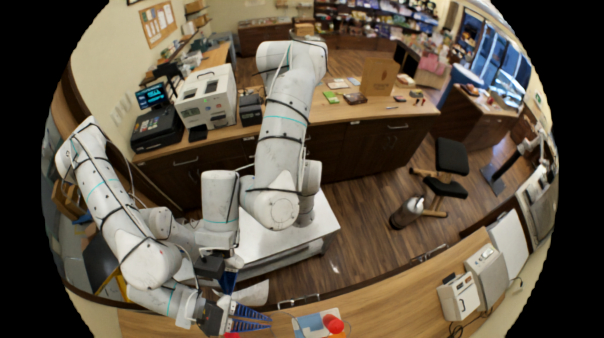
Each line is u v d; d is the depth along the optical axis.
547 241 0.366
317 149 1.436
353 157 1.634
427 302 0.626
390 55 4.410
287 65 0.420
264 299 0.633
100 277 0.758
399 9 3.510
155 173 1.201
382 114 1.261
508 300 0.444
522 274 0.524
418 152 2.261
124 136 0.973
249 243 0.901
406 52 3.271
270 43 0.413
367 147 1.555
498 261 0.576
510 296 0.459
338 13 3.770
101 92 0.686
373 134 1.427
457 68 1.984
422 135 1.580
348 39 4.130
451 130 2.054
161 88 0.999
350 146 1.494
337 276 1.464
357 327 0.601
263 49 0.414
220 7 3.085
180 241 0.668
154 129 1.004
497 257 0.590
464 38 3.251
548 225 0.435
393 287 0.686
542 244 0.458
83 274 1.142
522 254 0.628
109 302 0.503
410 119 1.358
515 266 0.601
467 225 1.650
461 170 1.422
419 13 3.565
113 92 0.814
